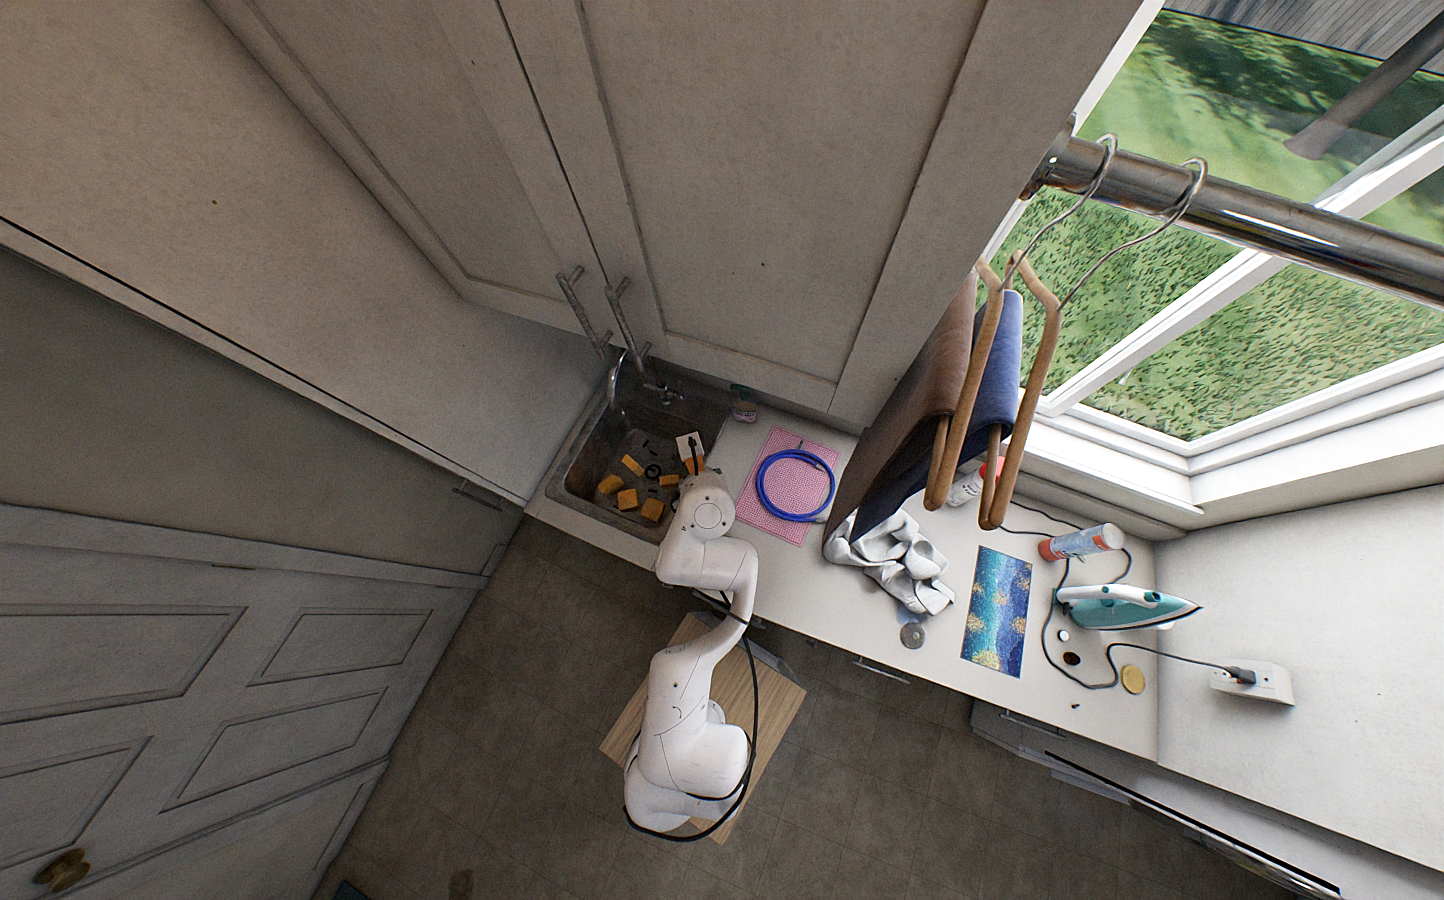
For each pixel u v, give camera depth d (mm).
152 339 615
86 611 633
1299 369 2333
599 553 1912
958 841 1408
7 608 544
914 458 487
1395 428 534
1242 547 793
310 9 275
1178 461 865
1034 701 865
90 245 283
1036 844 1393
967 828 1425
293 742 1108
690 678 440
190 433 703
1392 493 581
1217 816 681
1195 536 909
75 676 635
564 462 1129
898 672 1683
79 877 662
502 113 304
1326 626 612
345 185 445
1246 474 741
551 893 1339
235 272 378
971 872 1363
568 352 1037
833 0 183
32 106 236
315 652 1110
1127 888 1319
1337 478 609
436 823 1424
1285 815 590
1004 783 1488
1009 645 919
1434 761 452
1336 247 193
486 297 630
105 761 701
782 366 516
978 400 387
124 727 718
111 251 294
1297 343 2454
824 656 1718
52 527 556
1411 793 460
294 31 297
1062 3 150
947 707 1617
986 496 336
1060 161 219
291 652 1038
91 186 273
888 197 269
